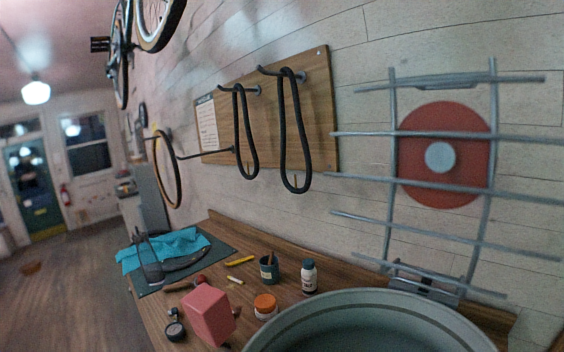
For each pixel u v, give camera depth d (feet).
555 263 0.849
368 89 0.979
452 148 0.791
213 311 1.360
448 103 0.762
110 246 9.688
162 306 2.079
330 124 1.977
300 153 2.343
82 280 6.769
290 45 2.080
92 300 5.711
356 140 1.894
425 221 1.600
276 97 2.362
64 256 8.637
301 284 2.315
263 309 1.814
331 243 2.435
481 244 0.706
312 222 2.570
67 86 9.736
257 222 3.420
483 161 0.699
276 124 2.480
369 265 2.121
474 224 1.298
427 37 1.188
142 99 7.080
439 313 1.131
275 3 2.019
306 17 1.831
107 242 10.166
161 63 4.894
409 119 0.910
